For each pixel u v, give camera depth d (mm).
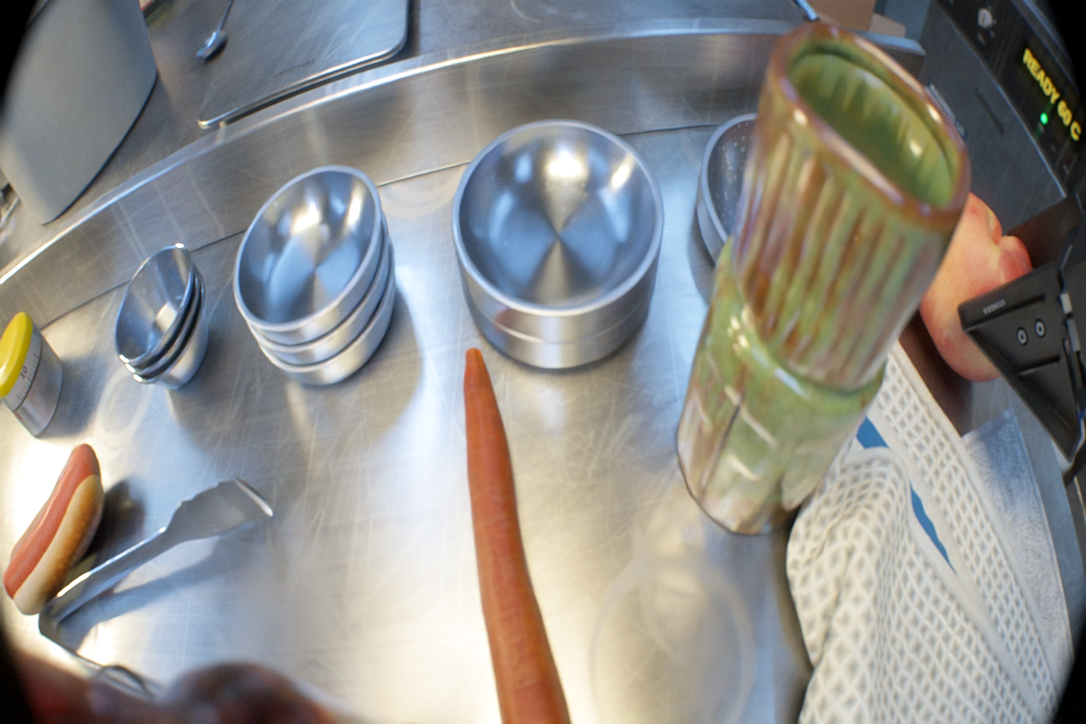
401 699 211
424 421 269
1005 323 189
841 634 181
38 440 269
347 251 277
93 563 230
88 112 363
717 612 222
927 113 122
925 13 2269
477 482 234
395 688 213
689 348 281
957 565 209
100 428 273
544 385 275
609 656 217
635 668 214
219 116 360
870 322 127
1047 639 175
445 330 292
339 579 234
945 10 987
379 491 254
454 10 447
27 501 245
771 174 131
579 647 219
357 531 245
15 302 287
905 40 324
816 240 125
